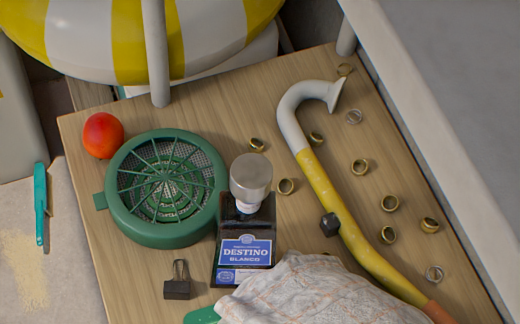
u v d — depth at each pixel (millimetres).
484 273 634
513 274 143
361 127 722
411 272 644
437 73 161
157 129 688
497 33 166
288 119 700
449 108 156
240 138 722
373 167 699
